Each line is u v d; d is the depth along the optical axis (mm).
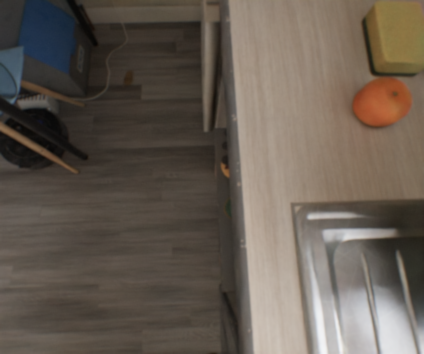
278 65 349
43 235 1169
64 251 1152
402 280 282
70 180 1236
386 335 270
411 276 285
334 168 312
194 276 1128
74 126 1308
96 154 1270
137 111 1332
